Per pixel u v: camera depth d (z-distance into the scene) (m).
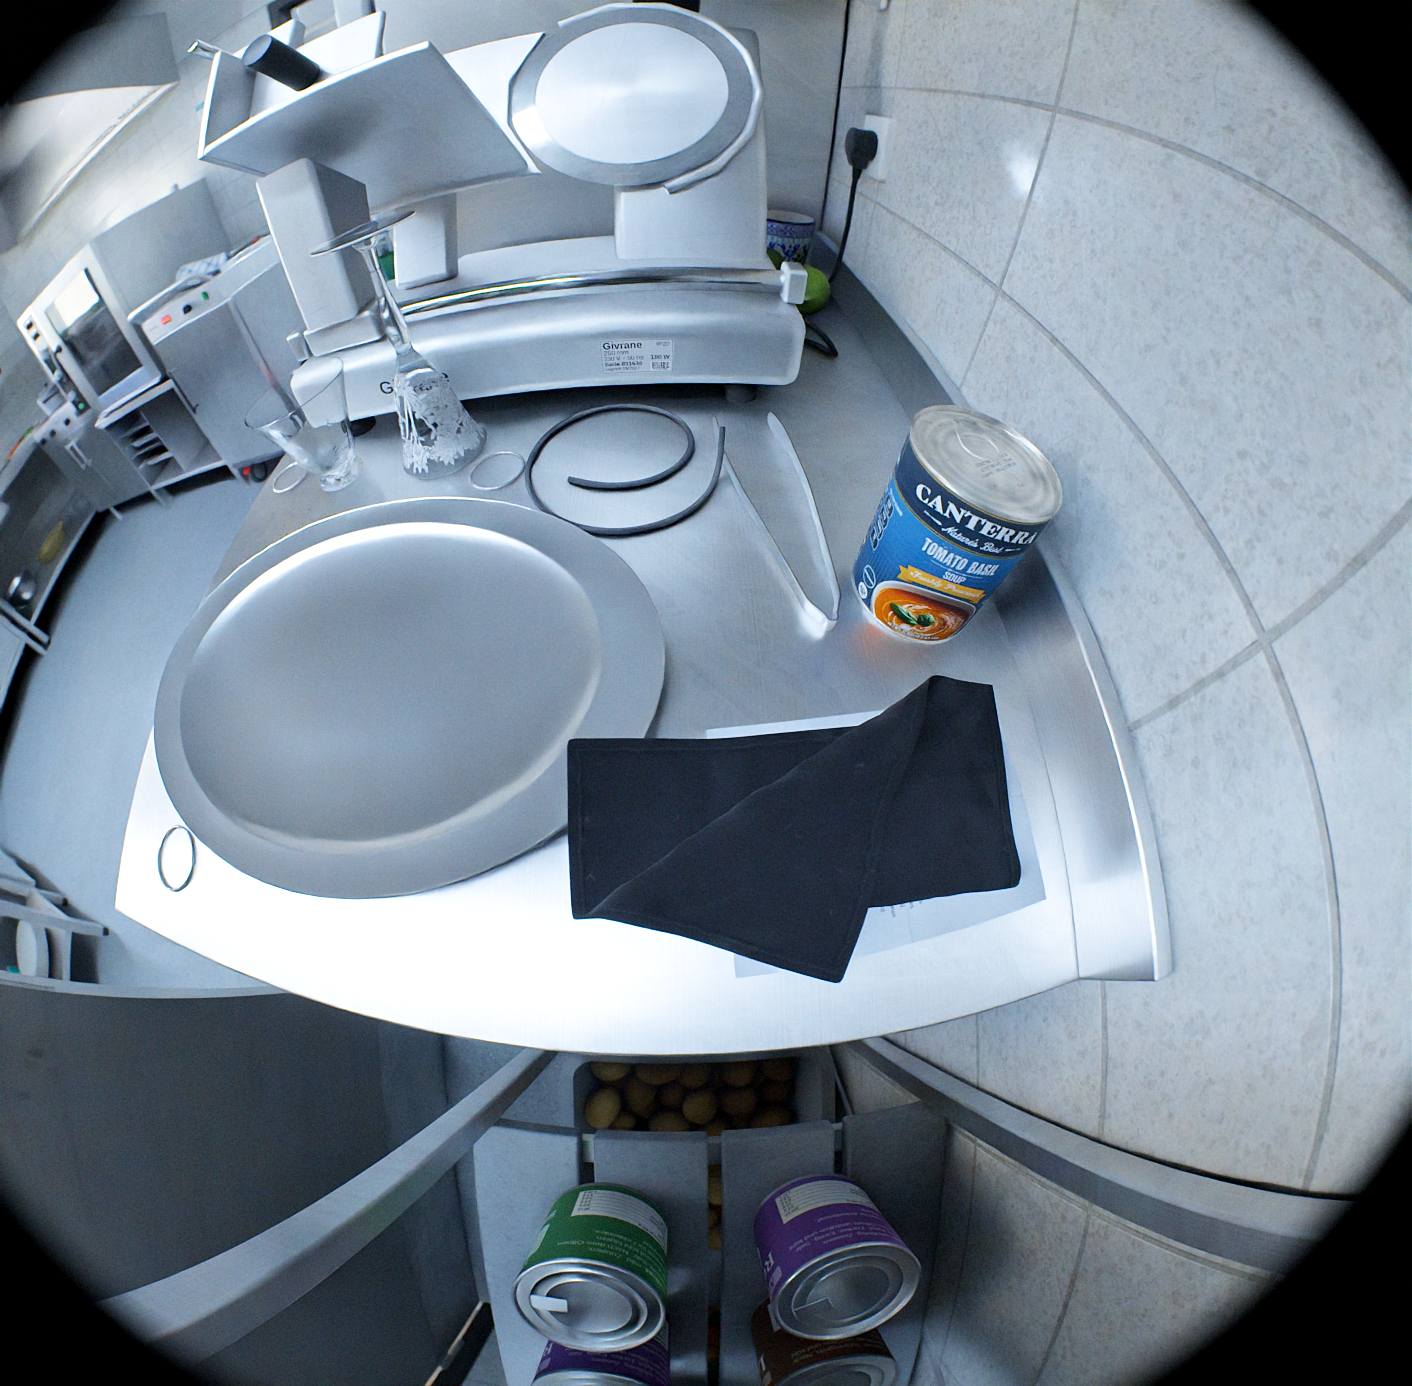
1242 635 0.120
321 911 0.204
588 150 0.325
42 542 1.463
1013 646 0.276
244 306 1.063
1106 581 0.208
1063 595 0.227
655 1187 0.253
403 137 0.218
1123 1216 0.065
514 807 0.225
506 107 0.287
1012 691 0.264
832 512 0.333
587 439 0.375
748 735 0.255
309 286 0.268
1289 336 0.063
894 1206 0.228
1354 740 0.061
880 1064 0.384
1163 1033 0.120
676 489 0.343
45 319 0.570
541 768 0.237
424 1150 0.187
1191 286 0.103
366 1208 0.113
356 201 0.249
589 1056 0.544
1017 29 0.094
